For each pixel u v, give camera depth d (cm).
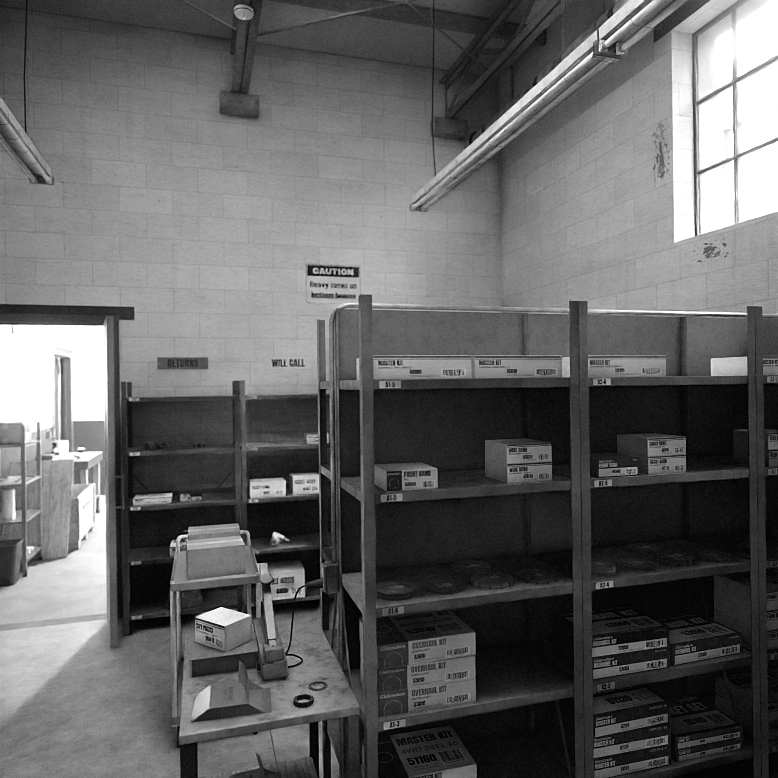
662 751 222.6
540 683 213.3
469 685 201.0
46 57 487.2
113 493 441.9
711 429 273.7
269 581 225.8
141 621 492.1
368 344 189.6
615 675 217.5
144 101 507.8
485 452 222.2
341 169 555.2
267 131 536.5
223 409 524.6
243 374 529.5
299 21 502.6
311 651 227.4
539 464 209.9
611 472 216.8
